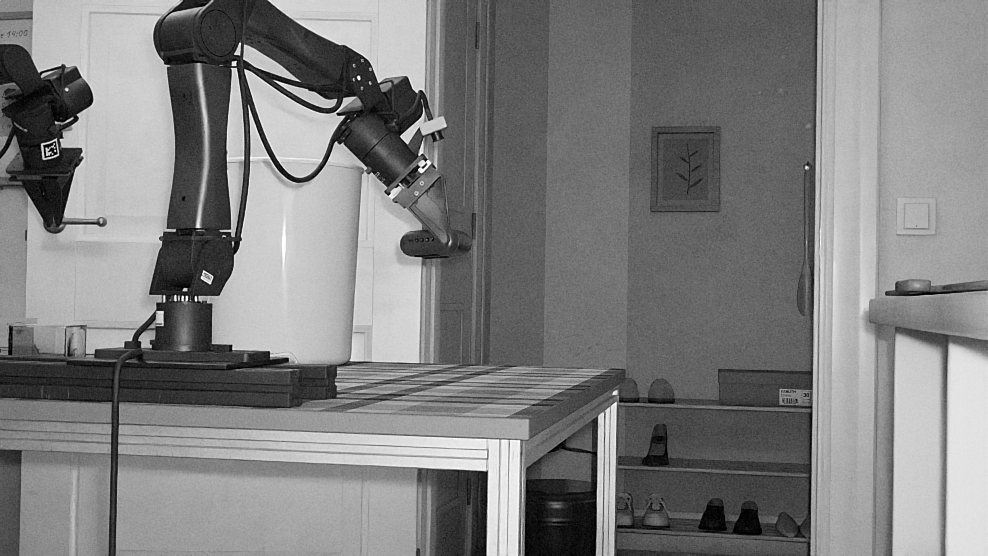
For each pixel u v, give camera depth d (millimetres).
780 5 4418
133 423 1382
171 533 2864
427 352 2989
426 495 2998
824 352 2761
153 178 2876
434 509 3073
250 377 1369
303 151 2895
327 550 2882
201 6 1525
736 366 4421
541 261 4573
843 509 2745
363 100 1672
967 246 2716
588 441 4523
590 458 4520
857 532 2727
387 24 2906
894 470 1556
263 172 2156
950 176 2726
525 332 4580
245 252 2165
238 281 2171
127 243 2866
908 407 1552
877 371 2736
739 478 4410
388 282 2895
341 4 2902
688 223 4467
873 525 2722
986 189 2710
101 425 1400
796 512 4367
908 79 2749
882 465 2742
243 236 2166
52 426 1412
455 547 4141
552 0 4587
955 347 1104
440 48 3025
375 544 2883
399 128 1746
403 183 1687
